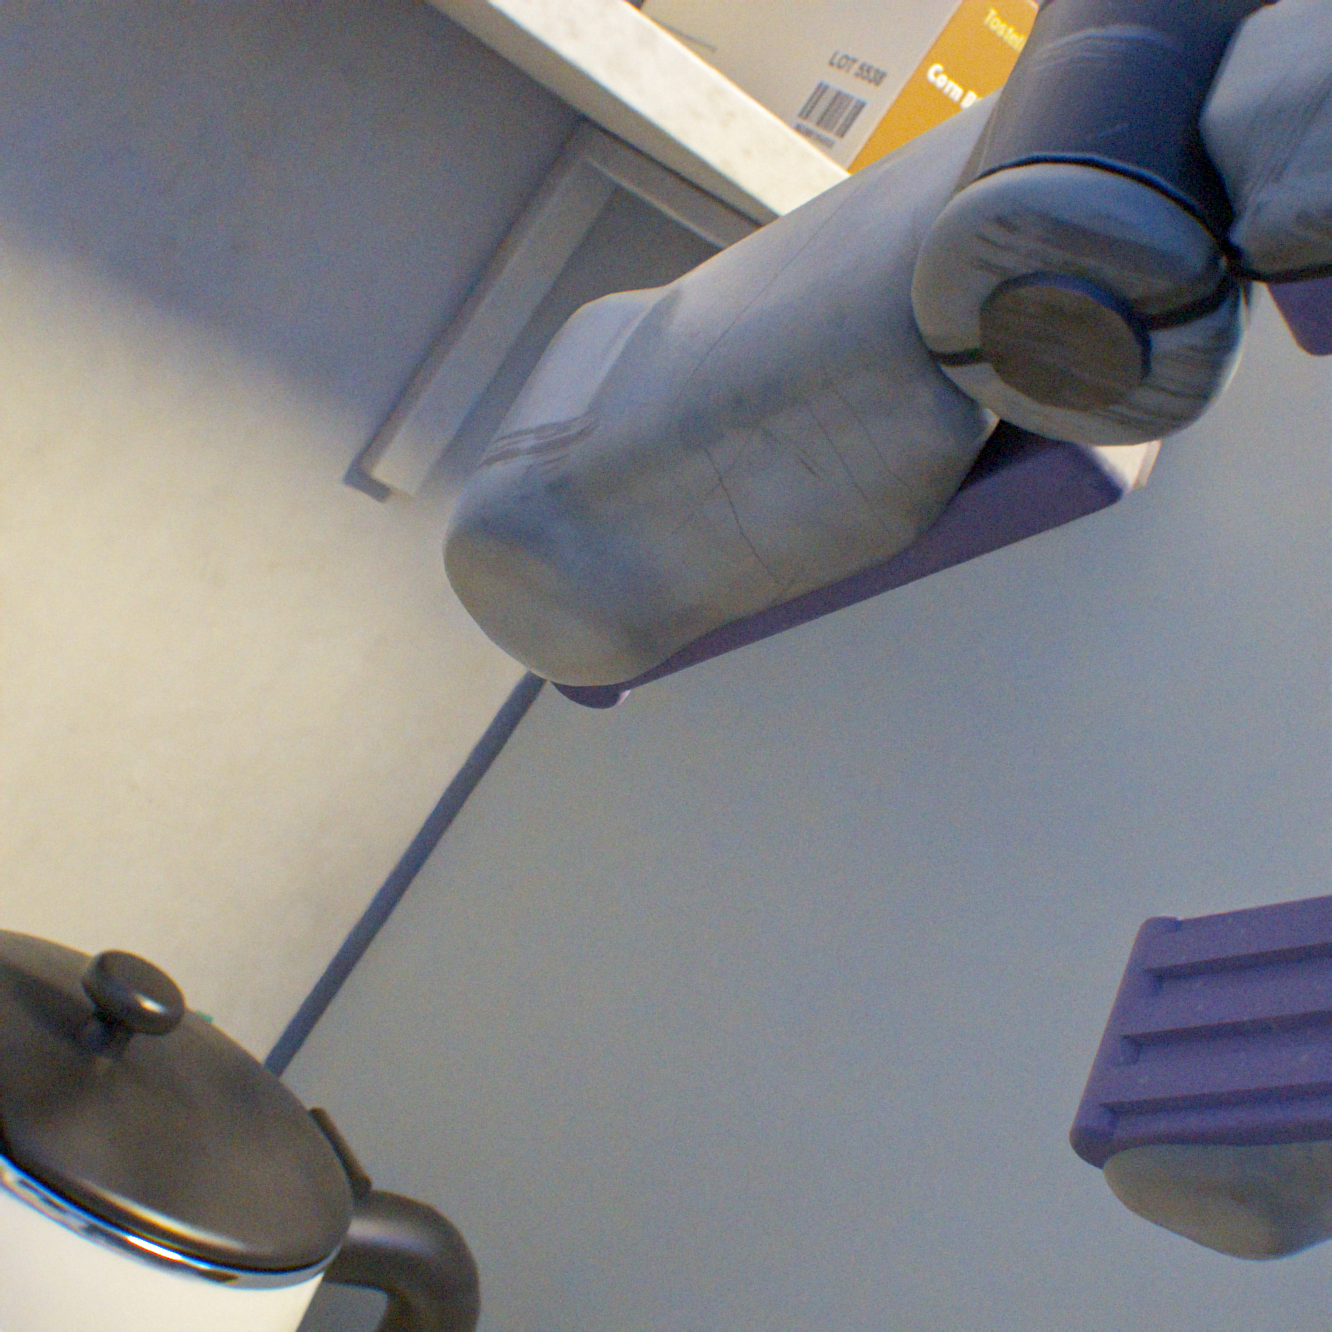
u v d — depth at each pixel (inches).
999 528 3.87
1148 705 28.12
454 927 35.18
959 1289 26.96
